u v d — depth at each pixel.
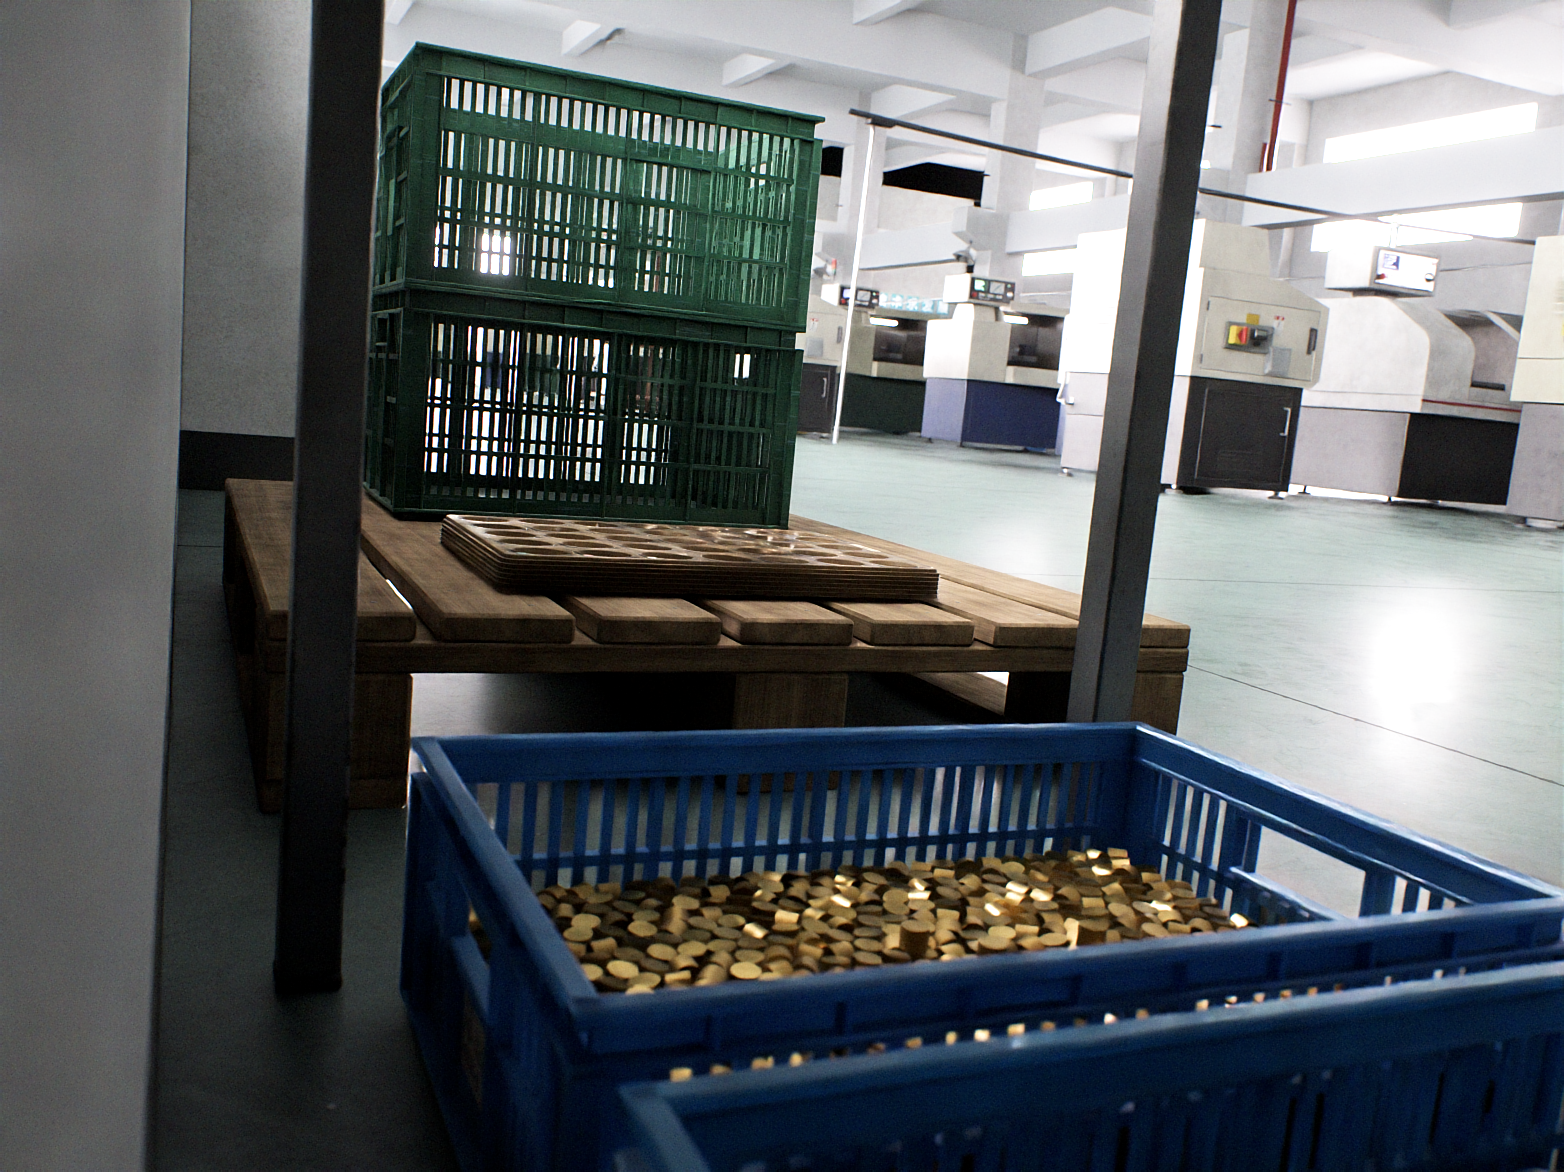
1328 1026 0.433
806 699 1.088
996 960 0.446
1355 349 8.285
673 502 1.904
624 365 1.570
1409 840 0.635
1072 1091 0.393
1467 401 7.986
